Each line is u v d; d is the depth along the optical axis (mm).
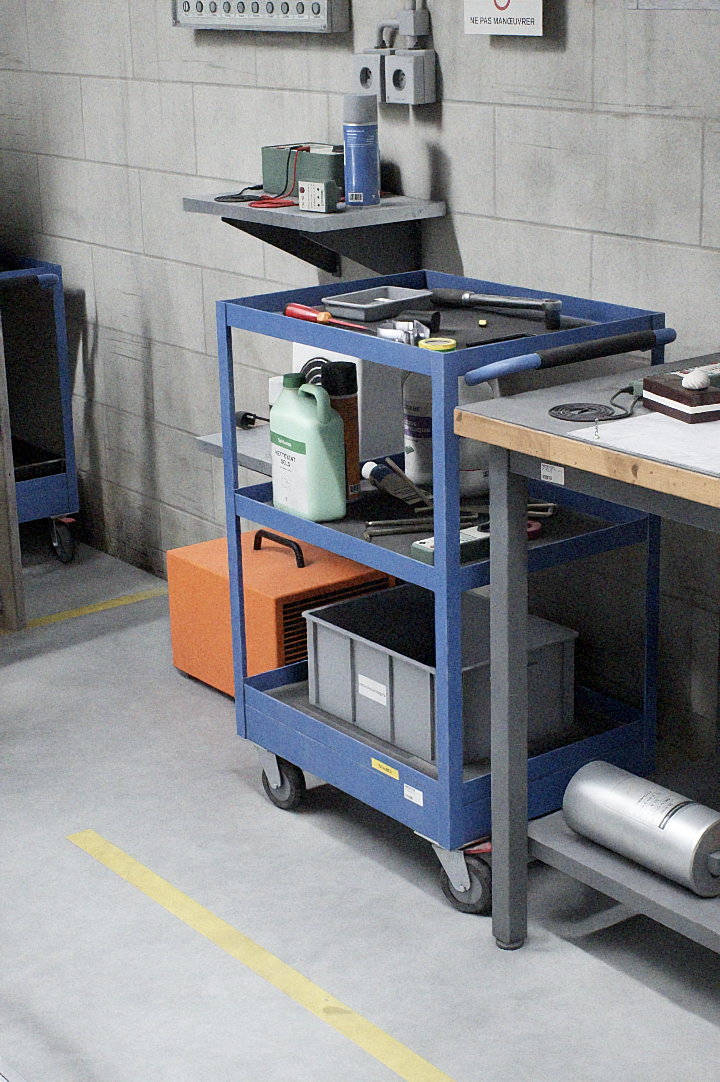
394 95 3468
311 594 3703
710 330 3035
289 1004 2763
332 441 3138
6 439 4211
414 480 3380
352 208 3439
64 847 3269
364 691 3184
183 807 3410
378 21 3553
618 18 3061
